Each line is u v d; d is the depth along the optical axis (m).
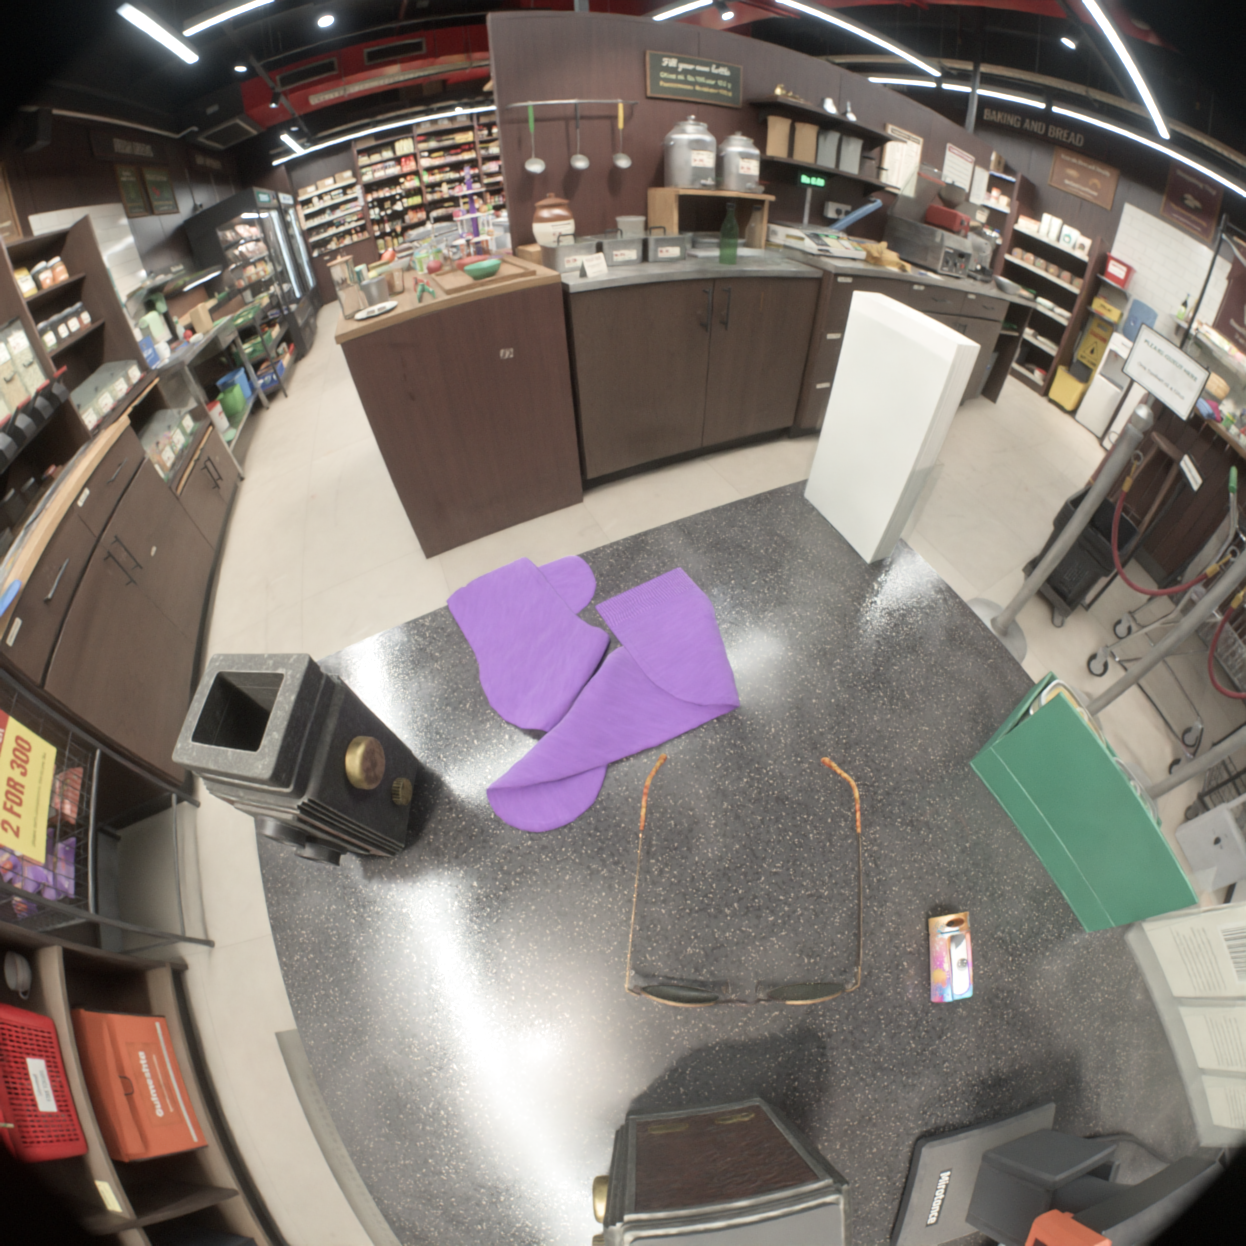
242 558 1.782
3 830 0.323
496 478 1.577
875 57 1.548
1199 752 1.003
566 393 1.446
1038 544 1.713
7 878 0.391
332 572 1.679
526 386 1.363
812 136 1.227
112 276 1.118
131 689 0.927
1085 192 1.510
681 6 1.158
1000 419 2.487
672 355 1.505
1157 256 1.293
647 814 0.276
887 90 1.090
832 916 0.231
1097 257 1.712
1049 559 1.085
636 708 0.311
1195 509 1.204
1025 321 2.056
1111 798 0.168
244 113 1.585
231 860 1.007
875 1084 0.165
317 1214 0.396
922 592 0.373
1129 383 2.070
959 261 1.611
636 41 0.823
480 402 1.333
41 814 0.452
